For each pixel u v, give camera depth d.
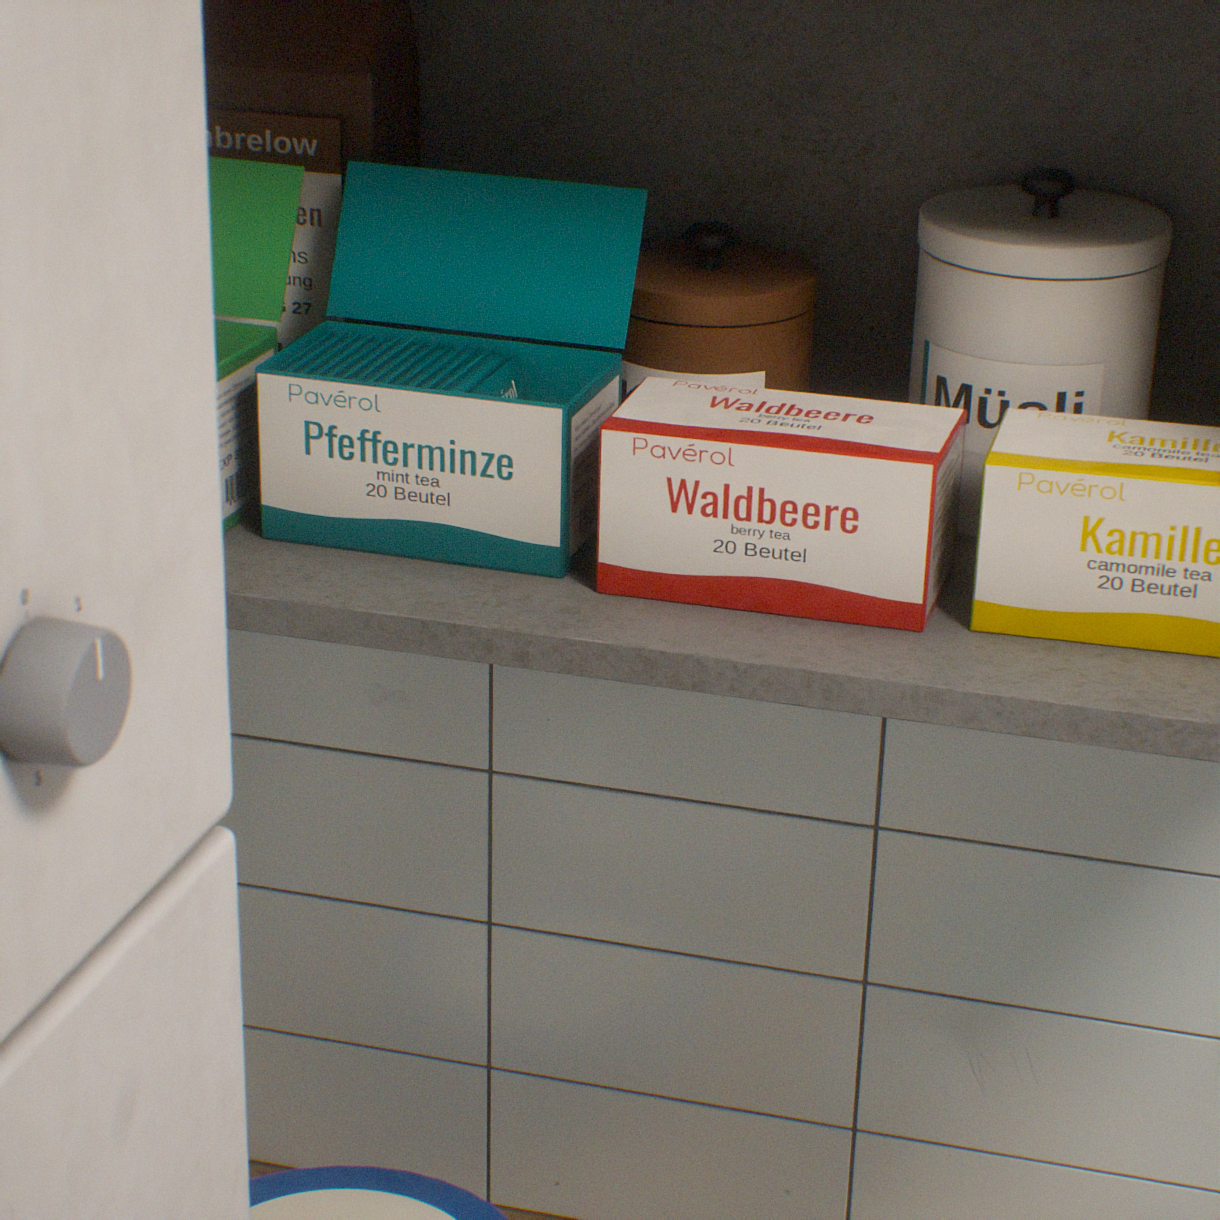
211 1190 0.887
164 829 0.810
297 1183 1.552
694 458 1.139
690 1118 1.586
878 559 1.137
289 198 1.238
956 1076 1.527
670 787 1.499
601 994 1.567
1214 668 1.120
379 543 1.206
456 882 1.562
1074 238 1.190
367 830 1.563
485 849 1.547
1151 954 1.464
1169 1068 1.489
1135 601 1.127
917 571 1.135
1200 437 1.147
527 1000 1.582
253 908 1.606
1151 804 1.428
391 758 1.541
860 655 1.125
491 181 1.231
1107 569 1.124
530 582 1.185
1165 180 1.267
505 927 1.567
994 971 1.493
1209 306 1.286
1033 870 1.462
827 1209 1.586
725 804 1.497
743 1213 1.603
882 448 1.127
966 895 1.479
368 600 1.164
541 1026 1.587
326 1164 1.670
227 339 1.250
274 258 1.241
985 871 1.470
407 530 1.200
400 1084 1.631
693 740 1.484
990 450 1.128
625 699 1.485
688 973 1.545
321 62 1.256
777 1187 1.589
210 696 0.826
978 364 1.208
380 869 1.572
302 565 1.197
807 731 1.463
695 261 1.282
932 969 1.503
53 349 0.701
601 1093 1.595
